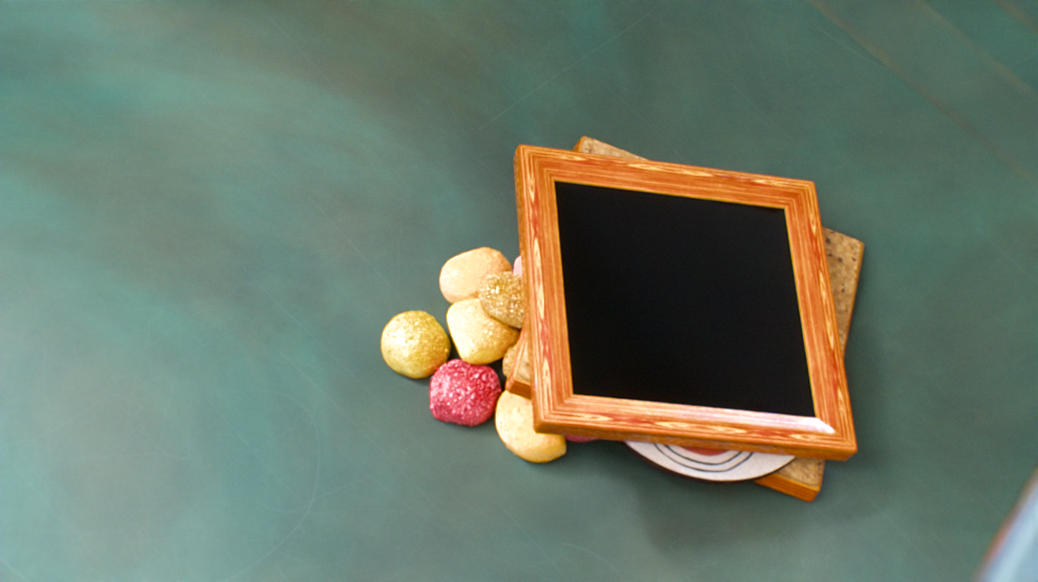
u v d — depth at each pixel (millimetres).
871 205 904
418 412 834
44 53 925
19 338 843
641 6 960
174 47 931
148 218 879
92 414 825
